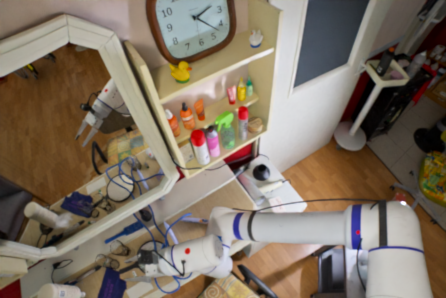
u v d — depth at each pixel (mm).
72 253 1190
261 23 790
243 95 1070
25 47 419
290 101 1358
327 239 612
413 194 1977
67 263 1160
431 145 2181
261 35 790
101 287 1093
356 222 555
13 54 415
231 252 1213
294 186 2154
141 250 674
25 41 415
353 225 557
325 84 1423
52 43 446
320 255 1628
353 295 1037
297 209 1407
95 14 549
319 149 2332
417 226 480
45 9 474
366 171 2159
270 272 1788
